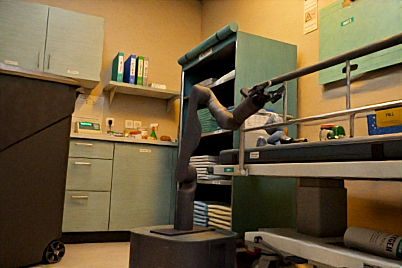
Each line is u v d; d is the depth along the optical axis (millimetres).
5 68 2037
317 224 1653
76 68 3297
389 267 1123
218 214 2596
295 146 1506
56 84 2268
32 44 3149
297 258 1406
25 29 3135
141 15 3990
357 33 2202
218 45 2653
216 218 2639
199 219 2816
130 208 3140
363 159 1213
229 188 3316
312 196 1695
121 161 3141
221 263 1753
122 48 3861
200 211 2811
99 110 3688
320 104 2473
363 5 2184
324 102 2442
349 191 2193
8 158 2057
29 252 2161
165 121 4005
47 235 2250
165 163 3320
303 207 1740
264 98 1472
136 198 3171
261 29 3183
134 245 1763
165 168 3316
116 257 2540
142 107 3901
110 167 3095
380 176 1107
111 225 3055
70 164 2953
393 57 1967
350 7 2272
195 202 2908
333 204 1697
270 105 2502
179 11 4205
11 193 2073
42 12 3209
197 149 3242
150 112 3937
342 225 1710
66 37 3282
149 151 3262
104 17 3803
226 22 3763
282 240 1573
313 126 2511
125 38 3885
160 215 3255
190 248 1596
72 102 2365
